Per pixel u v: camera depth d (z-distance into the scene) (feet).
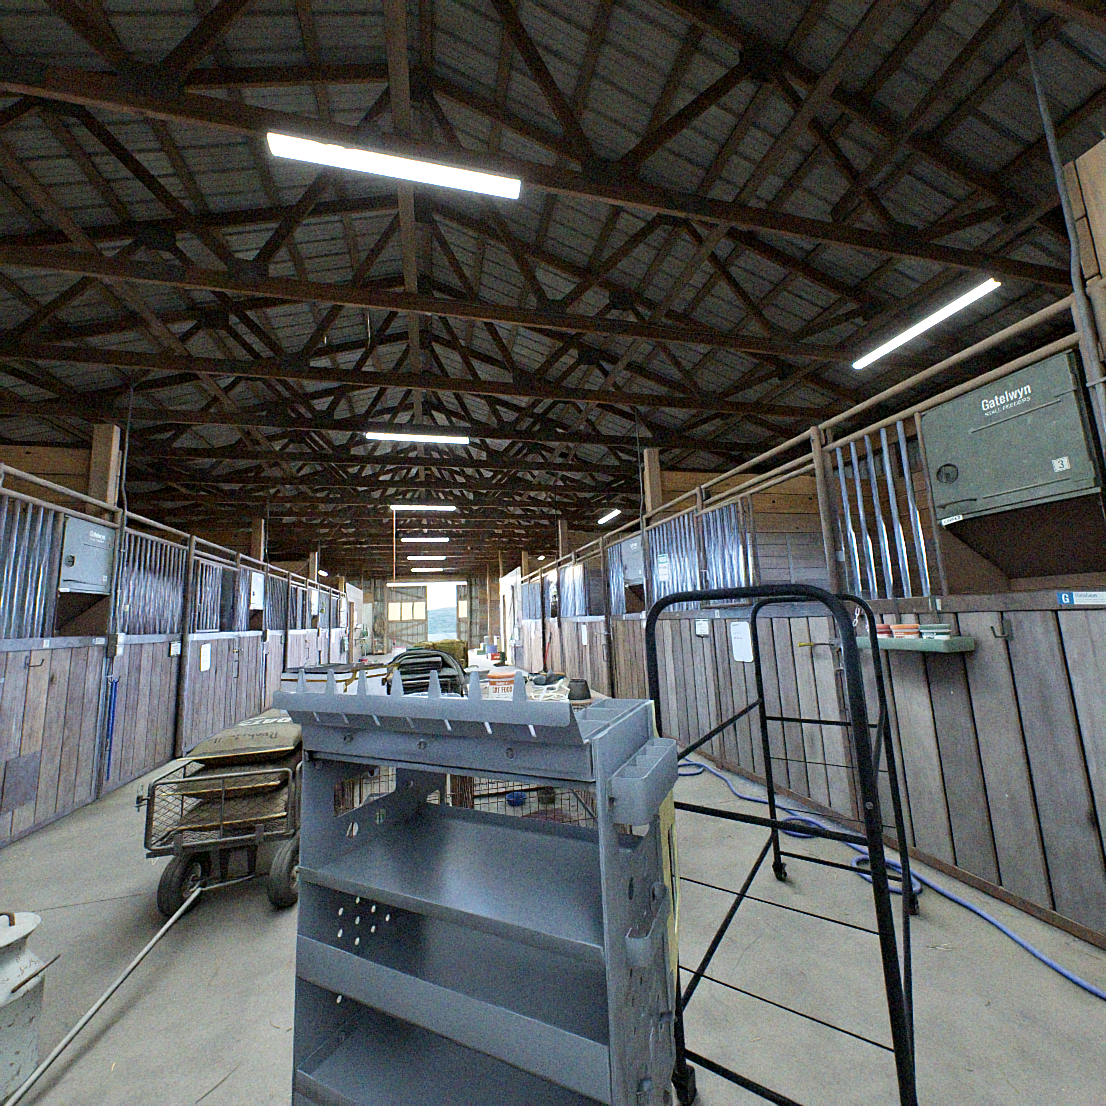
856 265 15.067
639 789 2.389
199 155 13.297
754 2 10.123
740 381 21.638
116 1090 4.238
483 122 13.959
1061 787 5.742
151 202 14.044
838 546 8.870
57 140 11.851
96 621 12.329
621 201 8.953
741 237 14.791
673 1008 2.759
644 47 11.334
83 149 12.217
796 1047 4.361
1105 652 5.368
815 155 12.391
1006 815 6.293
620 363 15.553
